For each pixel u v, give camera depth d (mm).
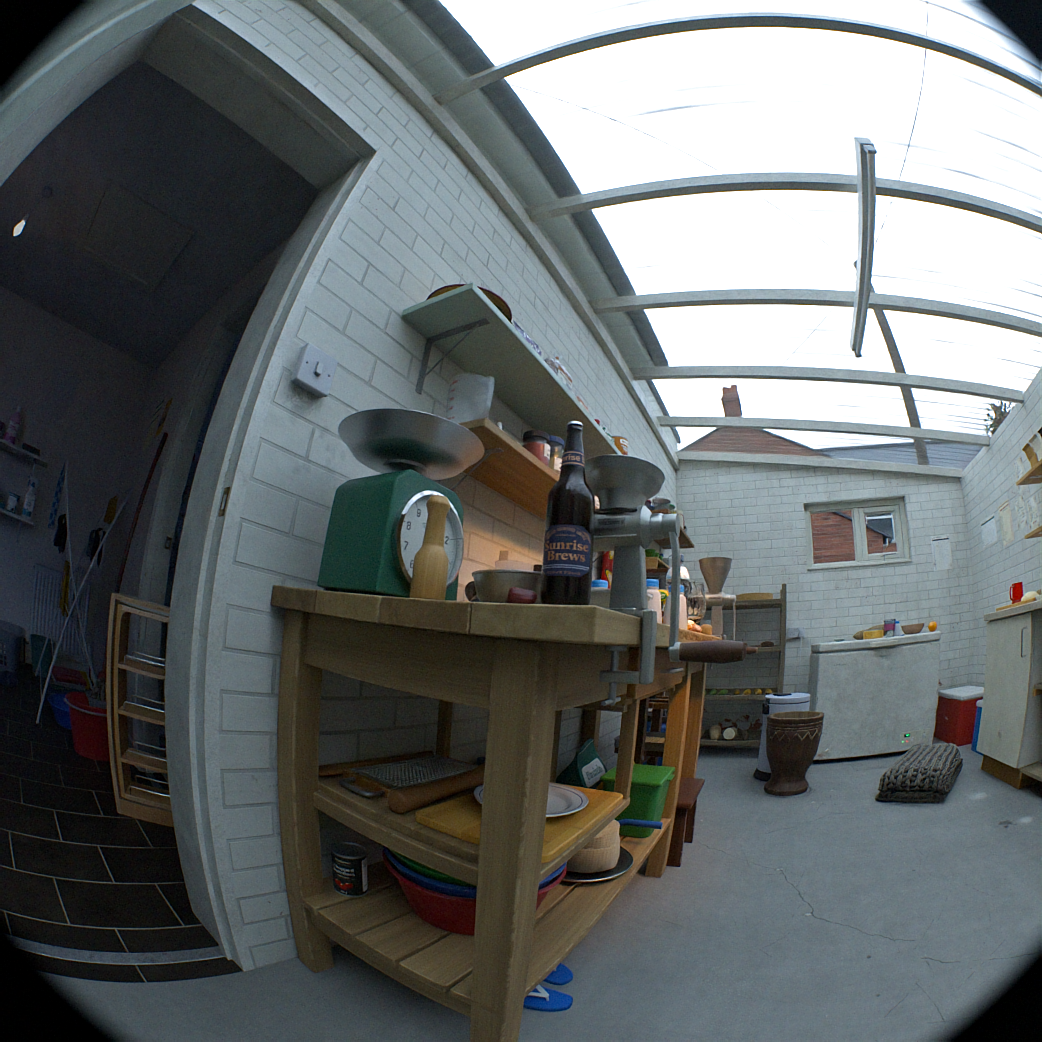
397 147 1027
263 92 659
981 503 2280
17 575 1450
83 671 1835
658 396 3566
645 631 580
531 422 1620
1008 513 1830
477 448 796
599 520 639
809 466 3459
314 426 845
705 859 1254
